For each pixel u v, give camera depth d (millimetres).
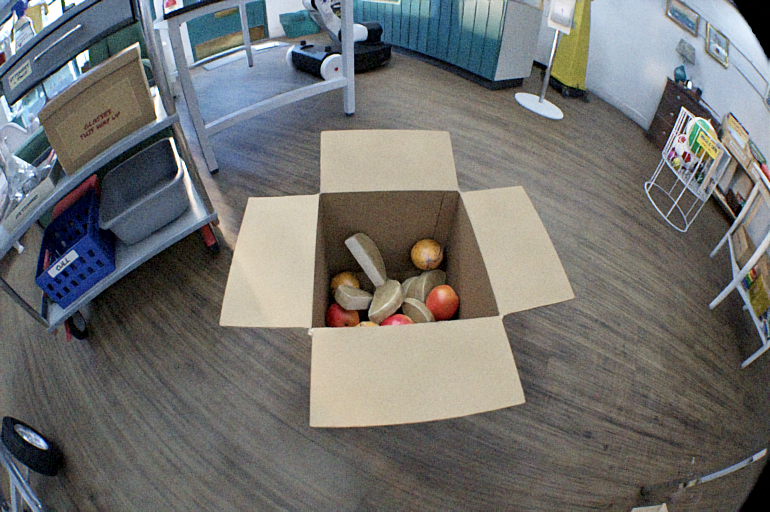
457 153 1242
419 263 722
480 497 502
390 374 397
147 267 881
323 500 513
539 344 728
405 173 638
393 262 834
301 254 534
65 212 593
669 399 542
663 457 424
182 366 688
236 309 464
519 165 1215
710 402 459
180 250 925
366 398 374
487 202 605
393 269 860
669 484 282
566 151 1343
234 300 474
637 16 1182
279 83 1791
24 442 267
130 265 656
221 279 857
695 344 635
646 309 763
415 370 401
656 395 567
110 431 535
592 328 743
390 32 2095
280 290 489
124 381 637
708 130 593
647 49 1351
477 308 564
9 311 697
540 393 645
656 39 1168
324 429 618
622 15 1335
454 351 419
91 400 577
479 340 429
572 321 763
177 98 1858
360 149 644
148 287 833
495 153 1261
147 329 745
